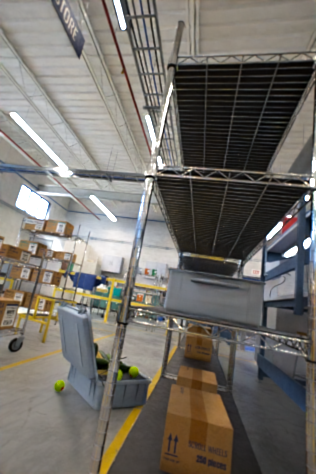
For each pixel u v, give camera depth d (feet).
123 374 5.671
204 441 2.458
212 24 11.889
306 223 6.370
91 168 28.204
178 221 3.920
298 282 5.979
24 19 13.288
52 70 15.942
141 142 21.783
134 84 15.981
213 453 2.425
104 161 26.362
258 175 4.680
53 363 7.156
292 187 2.359
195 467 2.415
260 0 10.787
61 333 5.929
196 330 10.515
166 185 2.789
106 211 31.479
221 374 6.610
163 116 2.522
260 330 1.960
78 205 37.788
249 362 12.971
